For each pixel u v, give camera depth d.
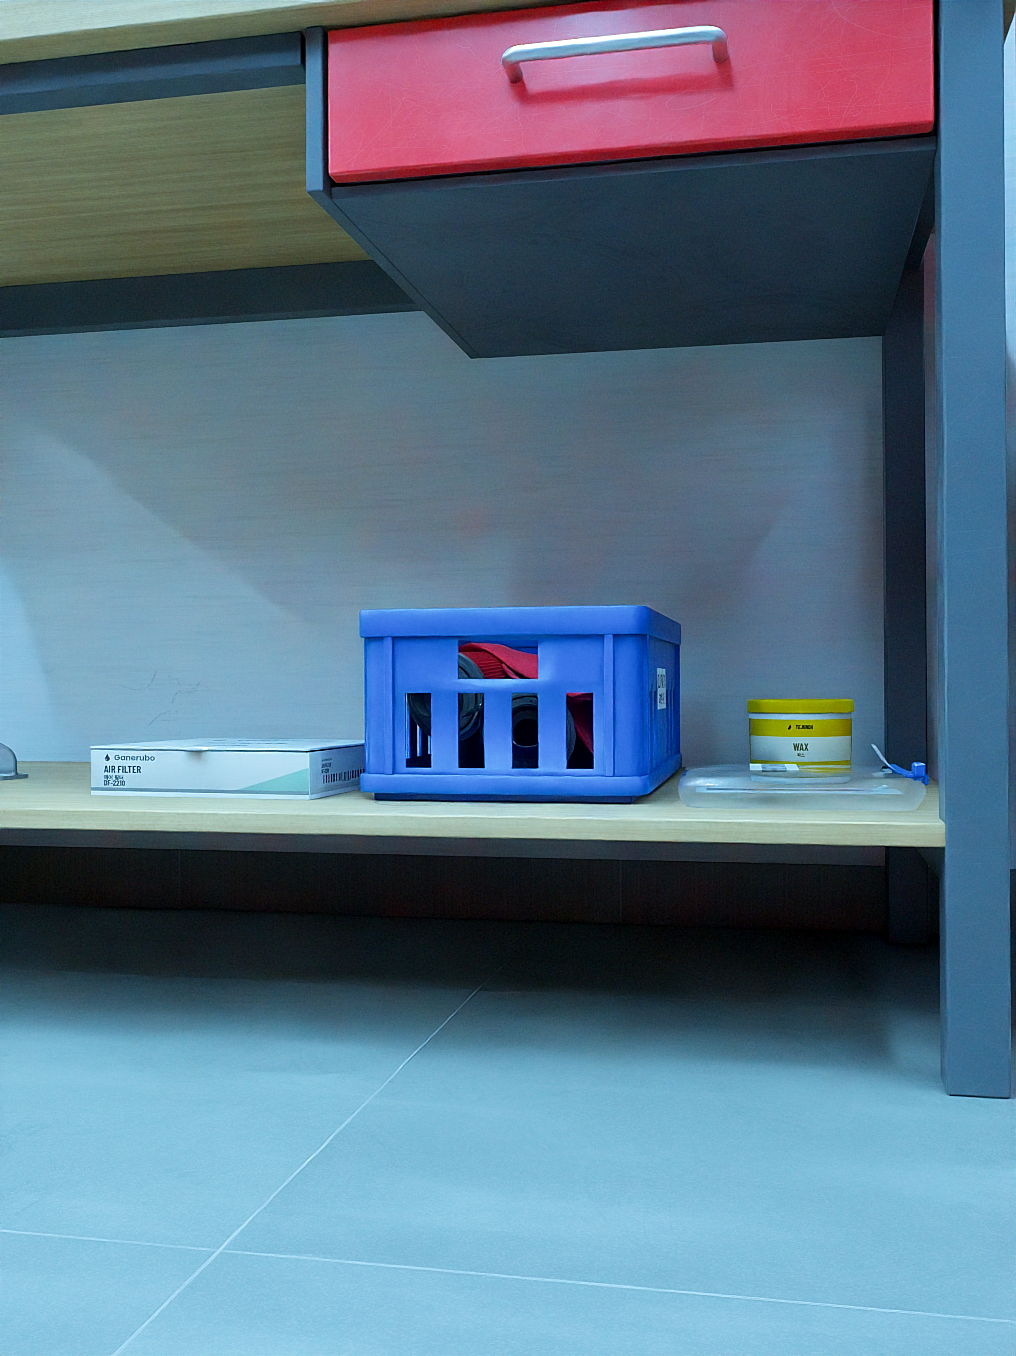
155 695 1.779
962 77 0.958
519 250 1.208
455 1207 0.759
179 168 1.354
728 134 0.993
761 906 1.608
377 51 1.050
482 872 1.680
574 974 1.359
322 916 1.702
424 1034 1.131
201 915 1.713
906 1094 0.961
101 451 1.798
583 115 1.015
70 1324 0.622
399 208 1.099
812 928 1.595
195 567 1.768
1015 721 1.554
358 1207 0.759
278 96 1.189
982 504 0.954
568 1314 0.630
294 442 1.740
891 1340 0.604
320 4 1.029
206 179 1.384
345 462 1.726
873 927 1.581
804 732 1.318
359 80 1.053
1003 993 0.949
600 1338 0.607
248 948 1.500
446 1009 1.217
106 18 1.066
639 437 1.647
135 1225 0.735
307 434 1.737
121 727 1.789
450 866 1.688
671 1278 0.667
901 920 1.507
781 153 1.004
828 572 1.599
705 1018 1.180
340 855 1.719
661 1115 0.917
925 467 1.576
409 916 1.699
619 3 1.010
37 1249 0.705
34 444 1.818
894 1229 0.725
